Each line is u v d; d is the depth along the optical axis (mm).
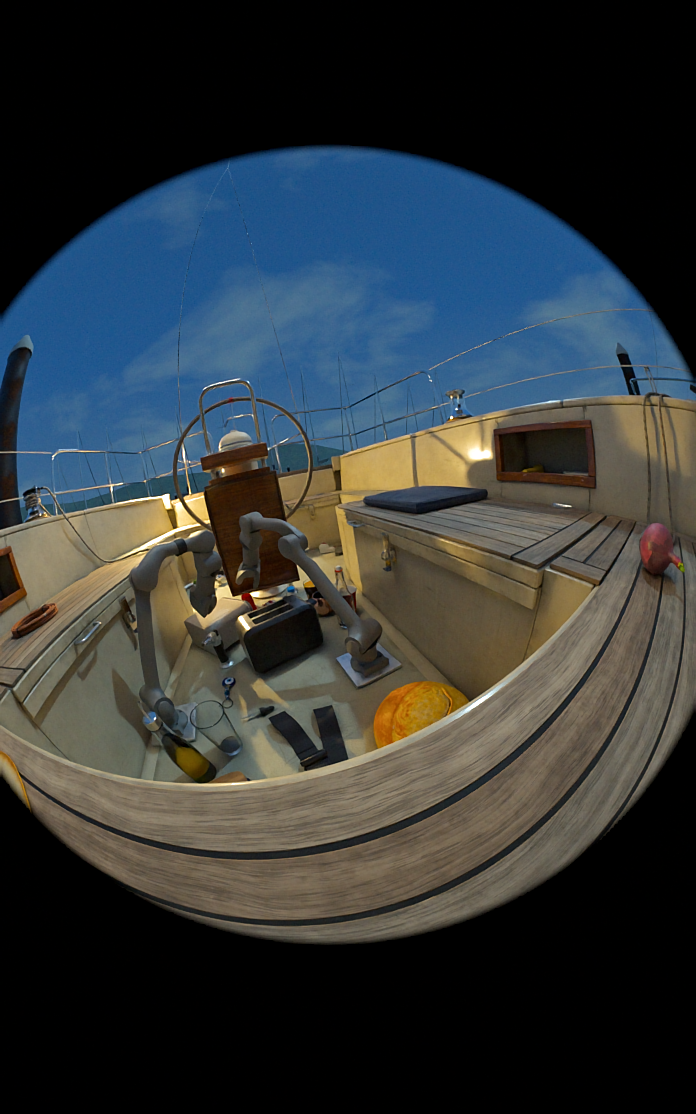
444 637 581
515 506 625
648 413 155
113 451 1509
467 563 432
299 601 852
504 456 777
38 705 140
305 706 597
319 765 359
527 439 777
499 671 387
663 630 60
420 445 1270
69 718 212
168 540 1624
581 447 535
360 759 116
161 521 1894
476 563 406
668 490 150
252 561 956
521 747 81
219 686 698
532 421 588
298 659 806
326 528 2097
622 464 304
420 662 682
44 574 554
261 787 99
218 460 1001
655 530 116
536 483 641
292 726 503
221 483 1093
